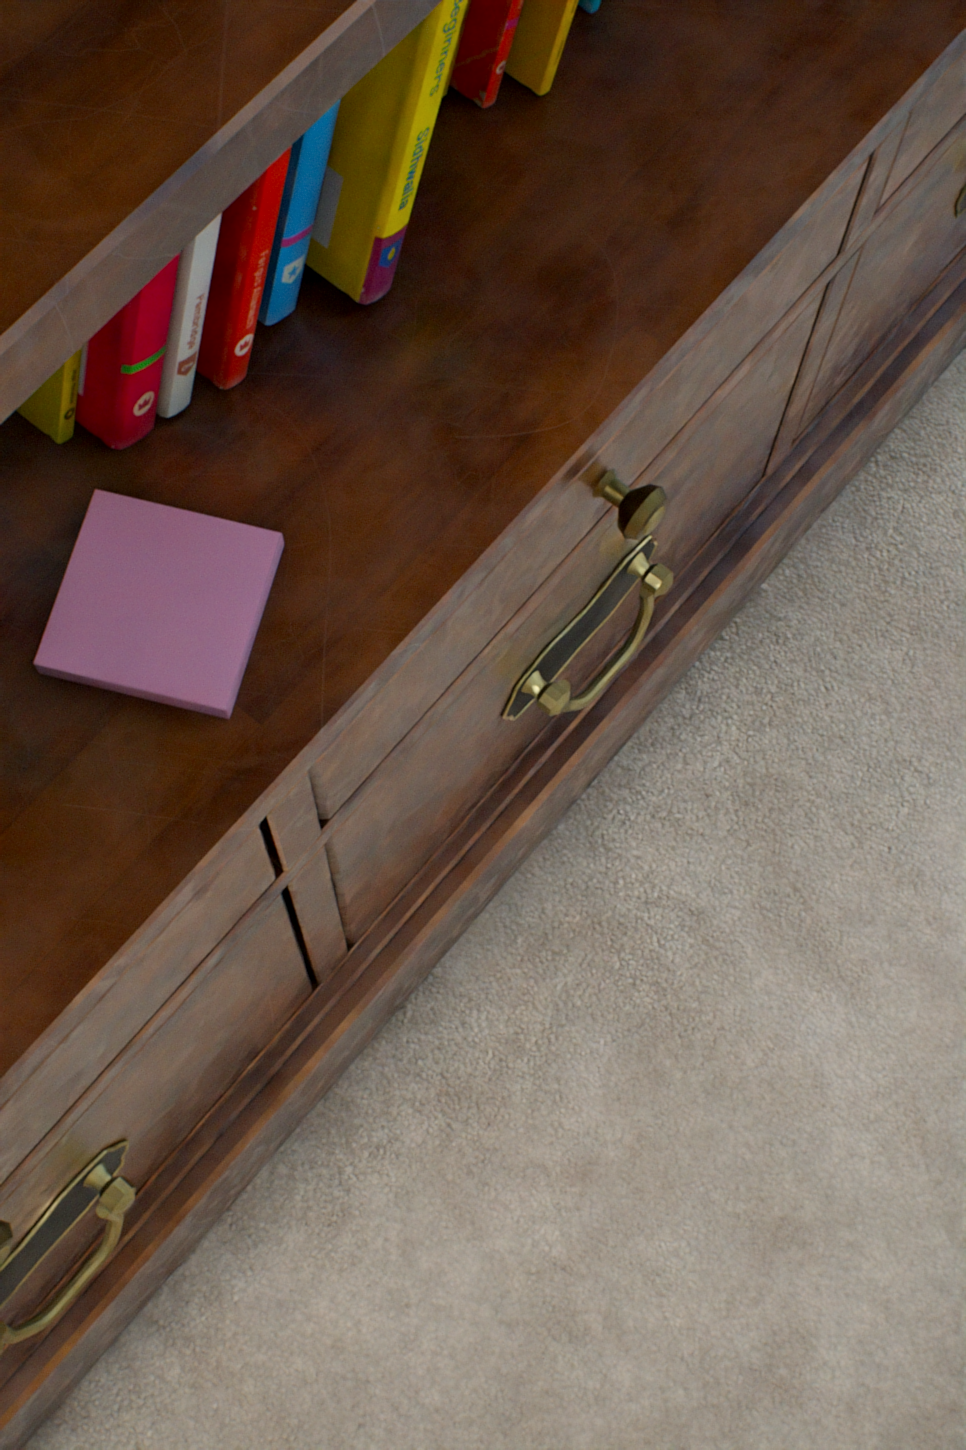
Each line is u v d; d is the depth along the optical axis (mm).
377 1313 1119
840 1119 1163
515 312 798
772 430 1086
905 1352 1119
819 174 825
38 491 766
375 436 778
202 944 792
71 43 411
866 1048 1178
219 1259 1127
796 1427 1104
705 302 802
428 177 820
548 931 1197
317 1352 1111
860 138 832
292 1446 1094
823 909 1207
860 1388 1112
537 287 803
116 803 723
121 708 736
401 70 705
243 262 724
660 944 1196
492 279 804
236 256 724
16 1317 963
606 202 818
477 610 808
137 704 737
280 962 934
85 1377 1103
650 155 826
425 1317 1119
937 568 1287
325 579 756
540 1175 1148
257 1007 957
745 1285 1129
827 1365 1115
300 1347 1112
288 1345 1112
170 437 775
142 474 769
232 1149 1041
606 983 1187
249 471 771
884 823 1226
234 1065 1002
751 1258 1134
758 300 861
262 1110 1049
